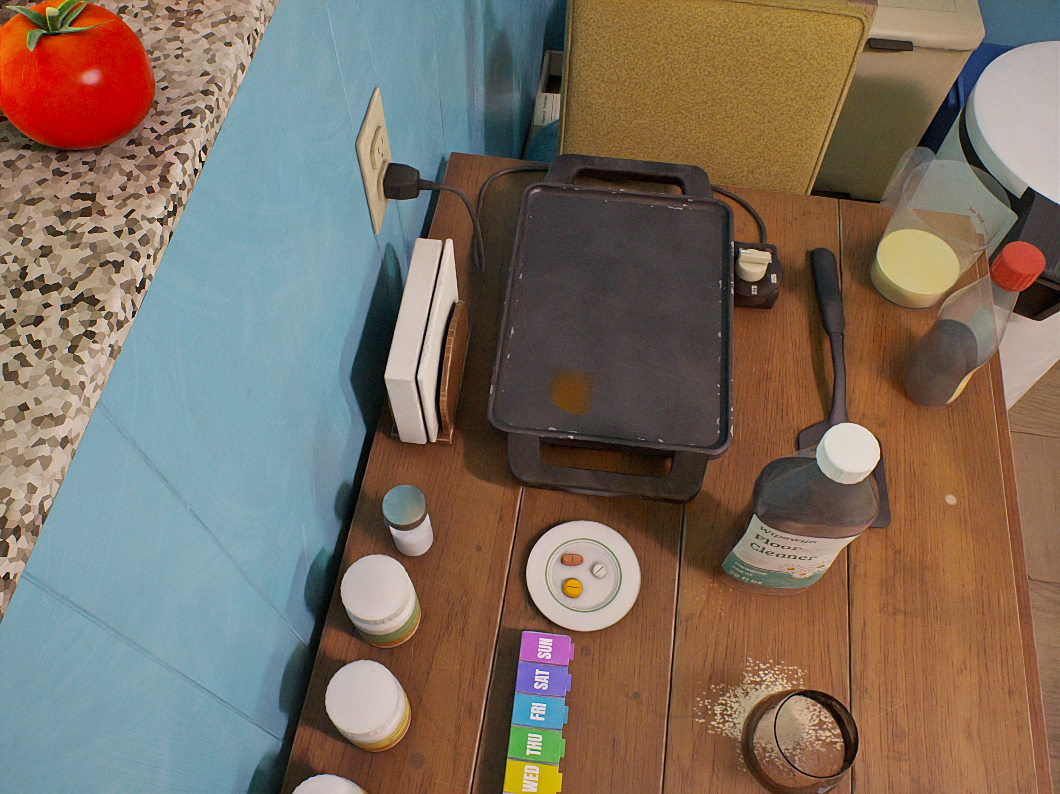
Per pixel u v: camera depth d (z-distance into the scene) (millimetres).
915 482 856
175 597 501
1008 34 1928
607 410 838
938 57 1649
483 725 744
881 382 911
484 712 754
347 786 637
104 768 444
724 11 1032
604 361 865
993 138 1166
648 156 1204
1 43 359
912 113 1774
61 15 371
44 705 382
